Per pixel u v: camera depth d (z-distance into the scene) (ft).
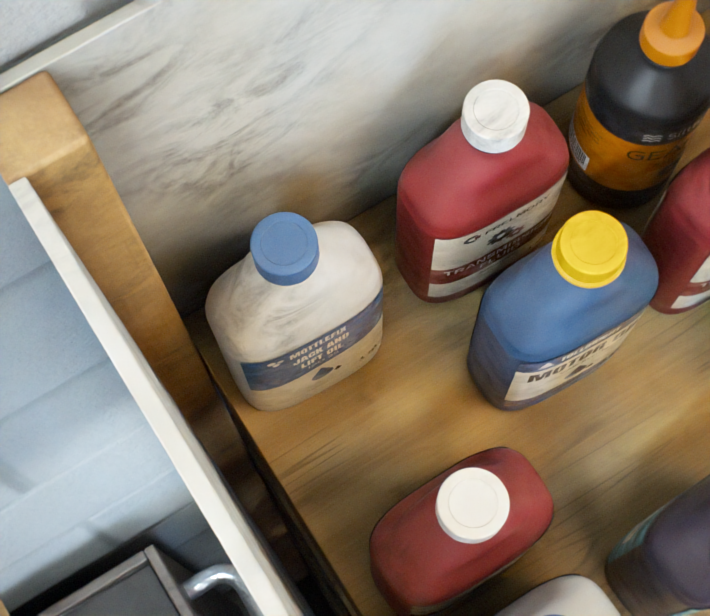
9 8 1.719
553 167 2.546
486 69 2.743
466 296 3.013
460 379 2.959
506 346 2.496
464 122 2.345
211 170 2.411
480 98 2.344
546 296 2.383
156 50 1.939
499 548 2.317
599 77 2.623
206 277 2.877
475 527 2.136
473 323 2.995
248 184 2.563
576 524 2.867
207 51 2.026
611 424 2.927
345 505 2.885
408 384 2.958
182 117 2.168
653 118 2.594
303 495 2.893
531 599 2.319
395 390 2.955
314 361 2.664
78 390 3.169
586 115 2.761
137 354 2.018
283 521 5.575
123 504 4.425
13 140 1.780
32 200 1.756
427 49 2.486
